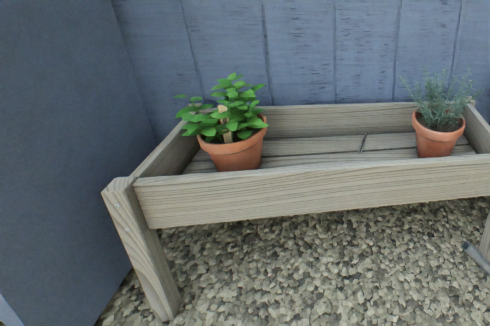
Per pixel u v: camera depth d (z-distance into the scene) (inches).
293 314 27.58
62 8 22.04
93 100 24.77
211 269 30.73
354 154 31.65
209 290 28.87
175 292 26.50
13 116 18.77
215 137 23.90
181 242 33.22
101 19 25.60
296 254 32.71
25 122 19.47
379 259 33.01
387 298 29.37
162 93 32.44
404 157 31.74
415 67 36.84
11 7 18.66
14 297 18.82
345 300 28.81
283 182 23.32
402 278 31.19
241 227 35.39
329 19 32.47
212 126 24.60
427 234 36.35
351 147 32.73
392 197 26.16
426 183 26.23
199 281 29.65
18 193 19.05
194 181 21.80
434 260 33.21
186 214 22.87
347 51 34.36
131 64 30.64
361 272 31.53
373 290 29.95
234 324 26.58
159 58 30.90
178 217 22.85
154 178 21.66
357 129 34.90
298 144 32.60
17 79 19.00
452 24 35.38
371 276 31.17
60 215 21.88
